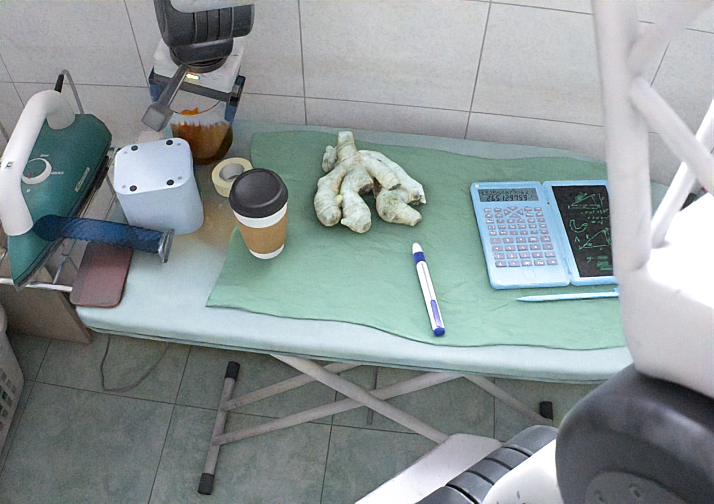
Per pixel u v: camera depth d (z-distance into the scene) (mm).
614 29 157
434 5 791
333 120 975
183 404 1545
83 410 1526
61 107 815
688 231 200
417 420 1100
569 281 739
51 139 825
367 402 1025
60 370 1591
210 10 604
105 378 1581
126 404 1540
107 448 1469
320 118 975
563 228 788
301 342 700
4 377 1567
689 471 172
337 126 985
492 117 932
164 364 1610
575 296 729
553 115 913
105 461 1449
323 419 1529
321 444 1491
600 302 732
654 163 962
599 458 215
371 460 1468
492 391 1338
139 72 935
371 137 895
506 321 717
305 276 751
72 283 1496
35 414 1513
